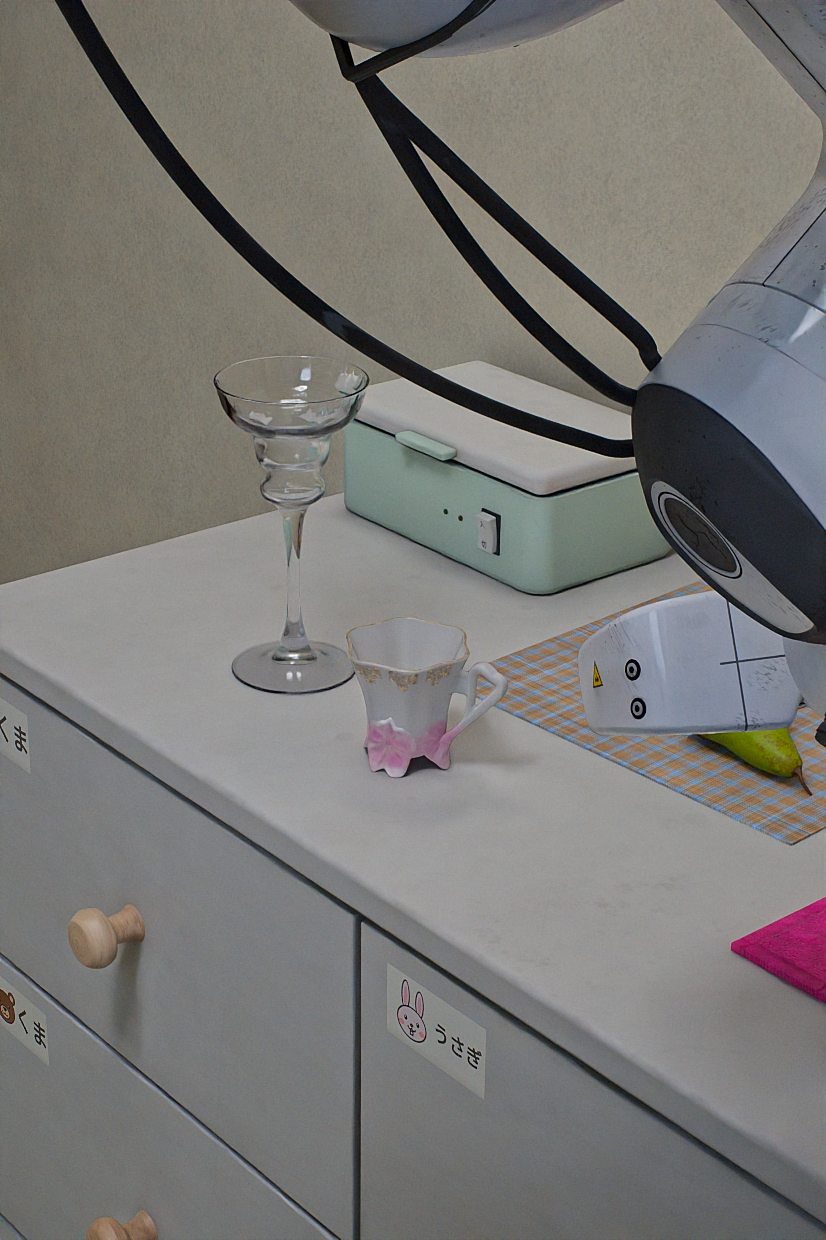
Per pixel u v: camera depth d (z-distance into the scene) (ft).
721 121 4.665
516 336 5.338
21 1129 5.046
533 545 4.692
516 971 3.428
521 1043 3.458
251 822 3.900
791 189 4.563
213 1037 4.231
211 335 6.361
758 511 2.325
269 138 5.914
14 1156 5.116
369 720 3.992
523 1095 3.488
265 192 5.987
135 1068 4.544
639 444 2.436
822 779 3.999
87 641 4.511
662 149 4.816
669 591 4.779
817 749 4.105
